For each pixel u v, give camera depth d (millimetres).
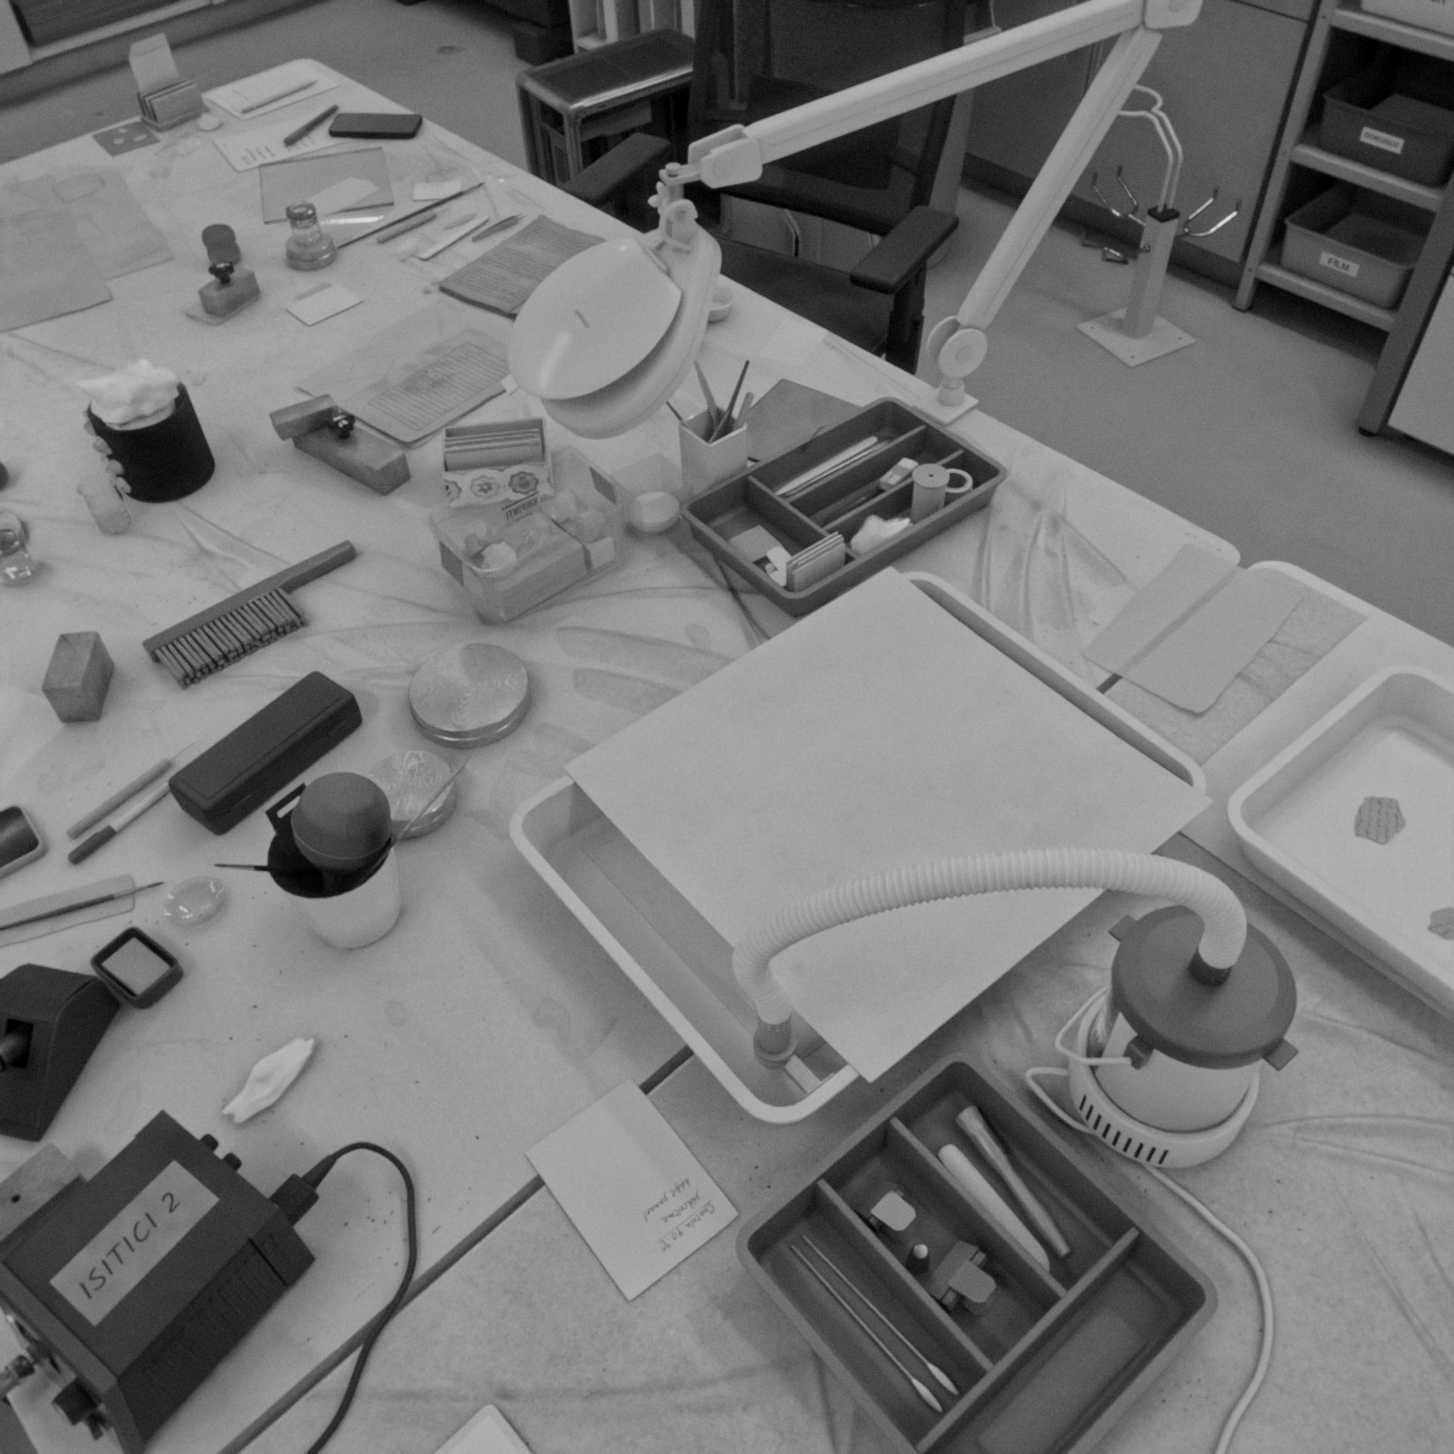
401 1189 1053
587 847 1262
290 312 1909
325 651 1453
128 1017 1161
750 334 1843
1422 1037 1118
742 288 1922
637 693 1397
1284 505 2729
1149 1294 982
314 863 1124
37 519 1613
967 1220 1009
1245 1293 986
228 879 1255
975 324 1630
